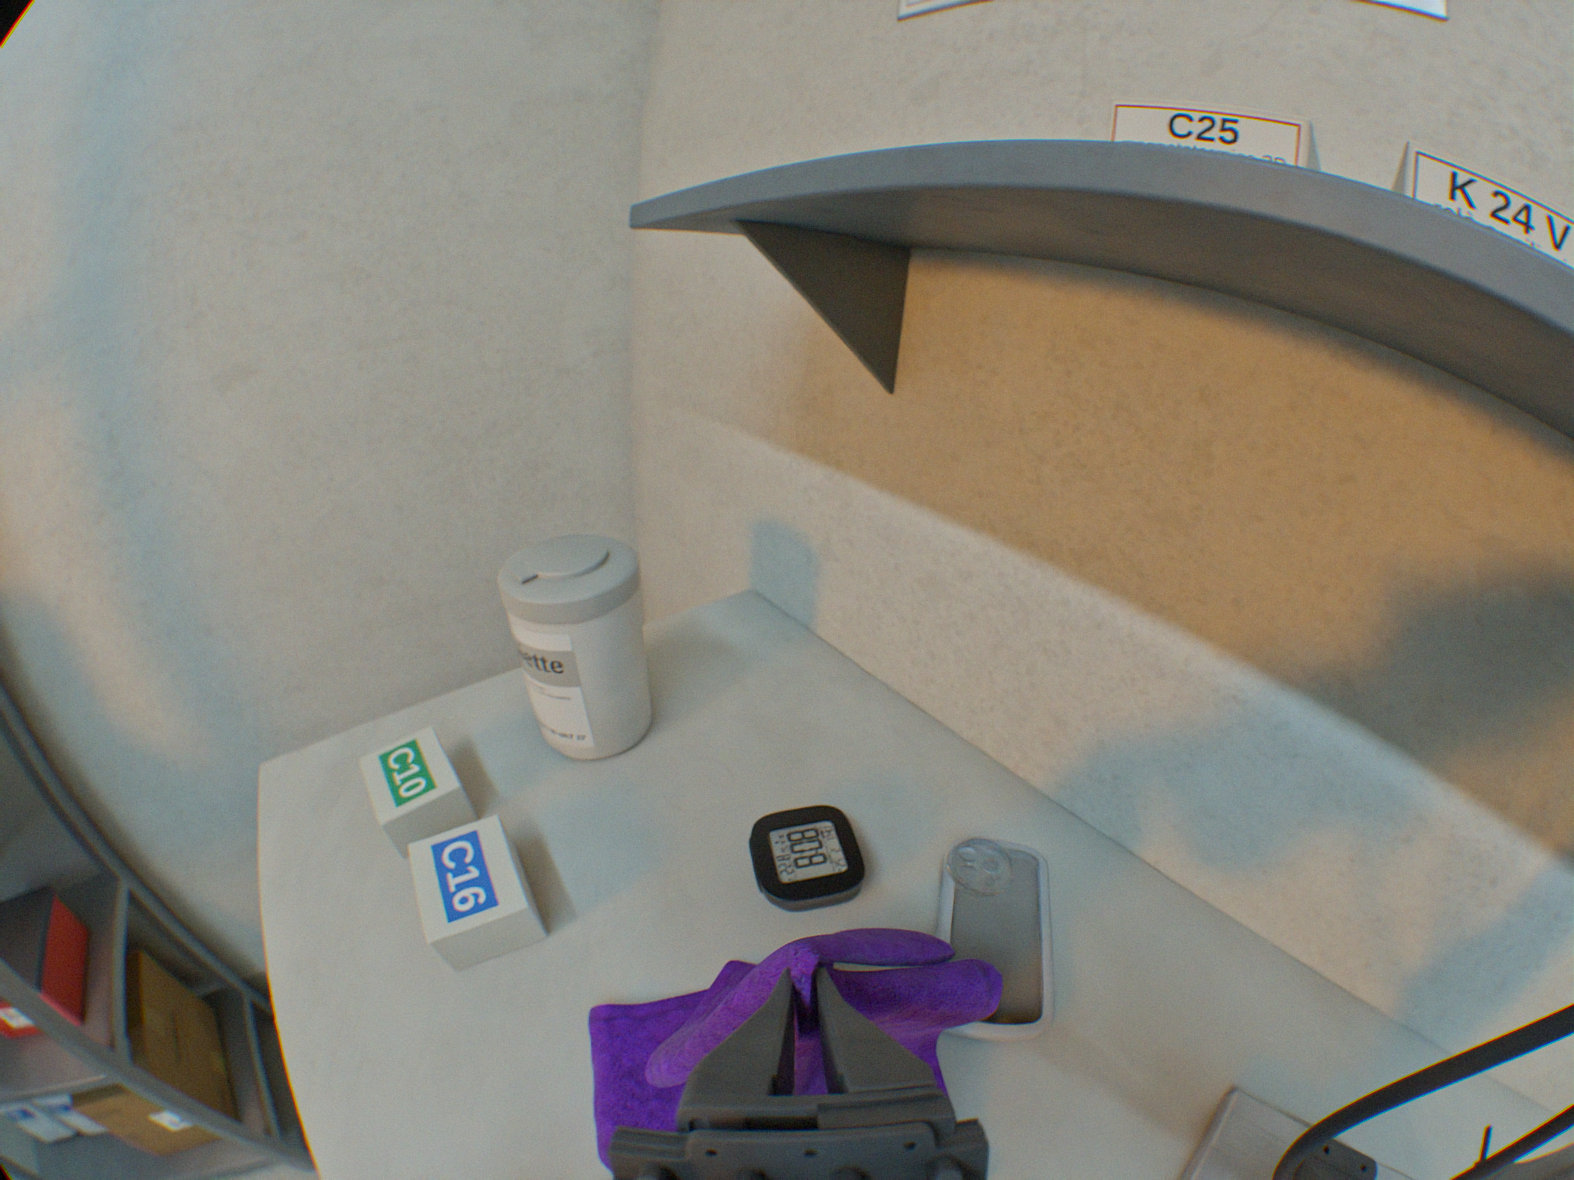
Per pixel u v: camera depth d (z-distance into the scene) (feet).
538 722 1.597
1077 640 1.373
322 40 0.819
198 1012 1.344
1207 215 0.402
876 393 1.615
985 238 0.951
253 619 1.768
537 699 1.396
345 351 1.695
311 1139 0.423
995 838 1.430
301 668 2.040
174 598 1.395
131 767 1.275
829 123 1.373
